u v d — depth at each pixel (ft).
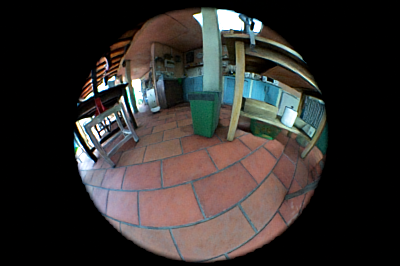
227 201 0.837
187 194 0.977
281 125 1.274
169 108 5.959
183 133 2.524
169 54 4.034
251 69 1.709
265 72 1.203
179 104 7.145
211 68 1.924
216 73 1.980
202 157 1.667
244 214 0.584
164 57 4.077
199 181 1.187
